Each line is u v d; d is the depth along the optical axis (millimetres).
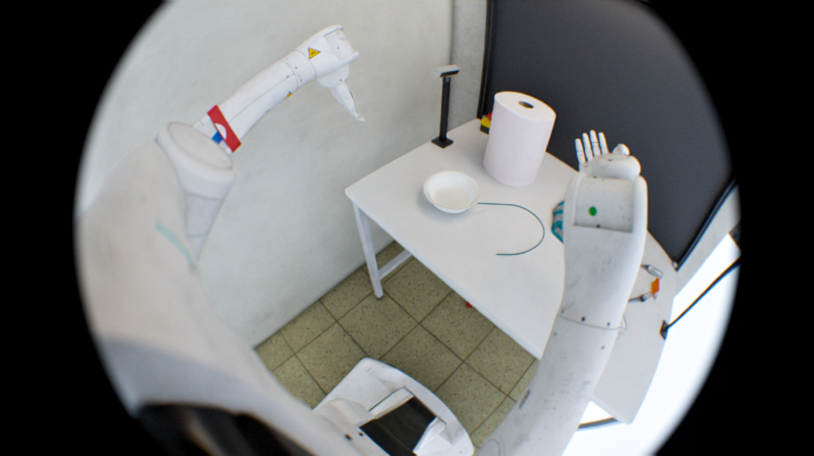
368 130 976
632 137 574
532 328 518
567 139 830
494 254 647
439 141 940
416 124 1154
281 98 379
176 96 348
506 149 720
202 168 118
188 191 115
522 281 595
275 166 767
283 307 1185
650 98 397
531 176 775
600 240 184
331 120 825
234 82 486
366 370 807
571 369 170
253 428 57
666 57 199
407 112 1065
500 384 1064
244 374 64
